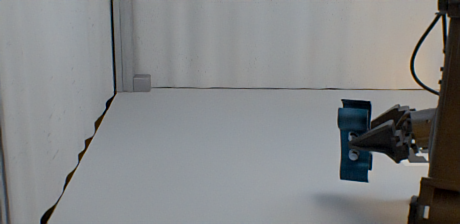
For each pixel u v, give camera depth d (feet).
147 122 5.060
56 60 3.896
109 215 3.693
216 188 4.011
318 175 4.186
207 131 4.889
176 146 4.621
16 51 3.144
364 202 3.847
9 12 3.056
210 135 4.815
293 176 4.172
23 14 3.315
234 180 4.115
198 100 5.549
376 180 4.121
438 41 5.721
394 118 3.714
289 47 5.753
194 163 4.353
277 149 4.576
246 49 5.771
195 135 4.814
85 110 4.682
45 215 9.251
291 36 5.724
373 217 3.680
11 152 3.085
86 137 4.740
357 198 3.893
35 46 3.457
